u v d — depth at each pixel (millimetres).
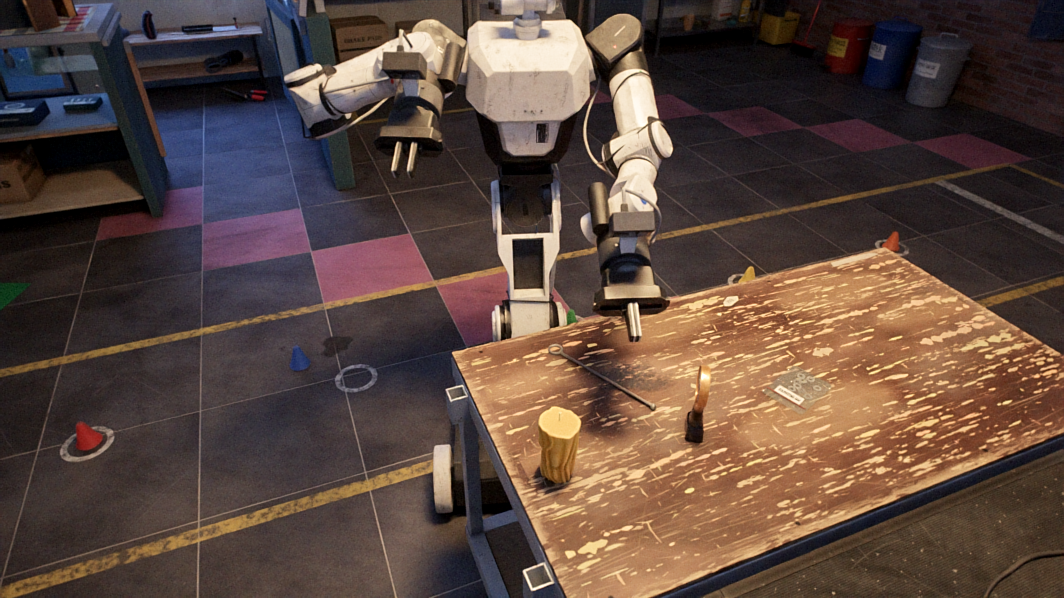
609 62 1431
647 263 1120
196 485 2105
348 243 3358
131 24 5088
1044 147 4476
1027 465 1193
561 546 1037
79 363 2584
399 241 3378
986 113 5028
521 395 1316
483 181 3974
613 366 1390
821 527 1070
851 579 1006
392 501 2060
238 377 2524
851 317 1540
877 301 1594
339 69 1358
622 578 993
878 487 1137
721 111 5024
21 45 2948
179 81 5414
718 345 1451
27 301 2922
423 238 3406
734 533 1059
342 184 3851
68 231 3435
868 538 1066
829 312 1555
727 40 6786
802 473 1160
